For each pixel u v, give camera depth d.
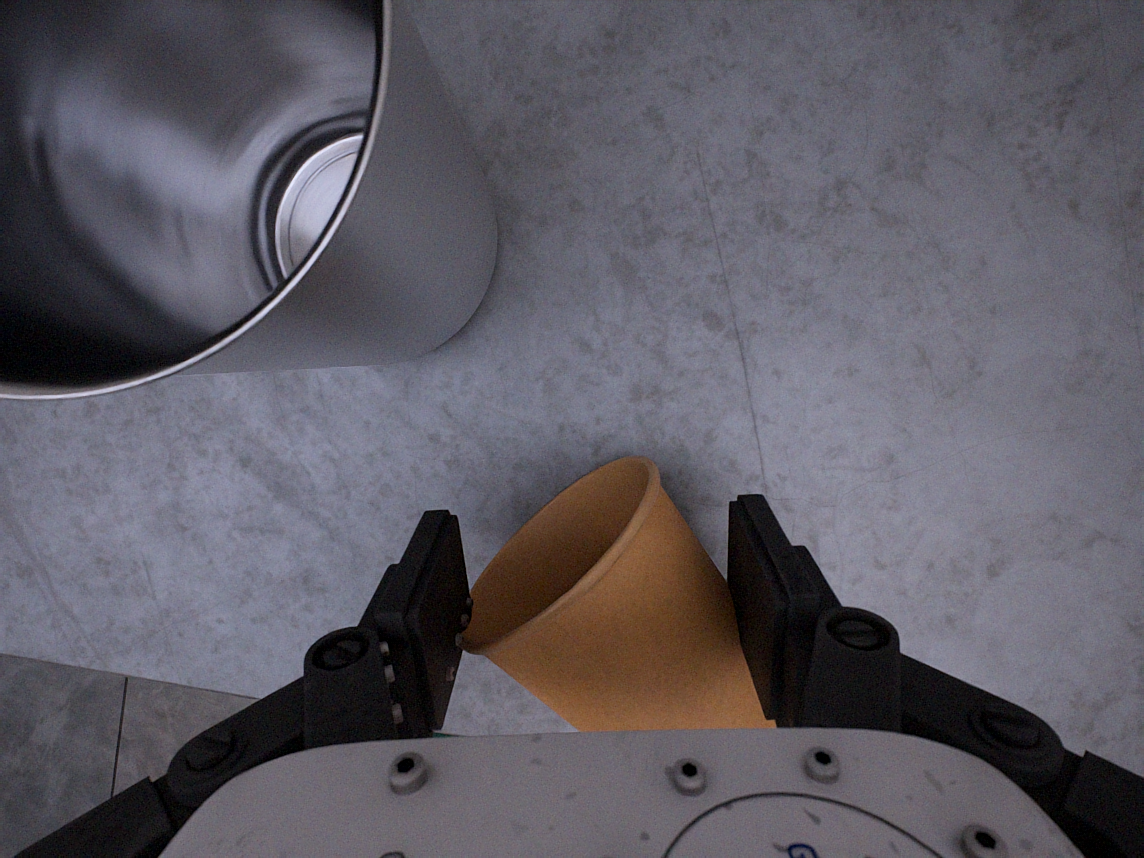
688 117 0.168
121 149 0.122
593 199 0.170
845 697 0.088
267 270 0.170
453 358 0.176
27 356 0.077
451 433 0.178
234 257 0.159
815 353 0.173
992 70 0.164
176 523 0.183
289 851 0.065
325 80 0.148
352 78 0.148
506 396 0.177
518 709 0.186
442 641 0.127
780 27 0.165
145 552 0.184
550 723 0.186
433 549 0.130
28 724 1.294
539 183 0.170
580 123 0.169
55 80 0.106
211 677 0.188
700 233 0.171
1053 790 0.083
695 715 0.132
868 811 0.065
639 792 0.068
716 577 0.144
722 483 0.177
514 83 0.168
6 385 0.066
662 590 0.128
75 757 1.299
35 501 0.184
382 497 0.181
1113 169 0.166
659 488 0.141
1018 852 0.061
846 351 0.173
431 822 0.066
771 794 0.067
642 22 0.166
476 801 0.068
